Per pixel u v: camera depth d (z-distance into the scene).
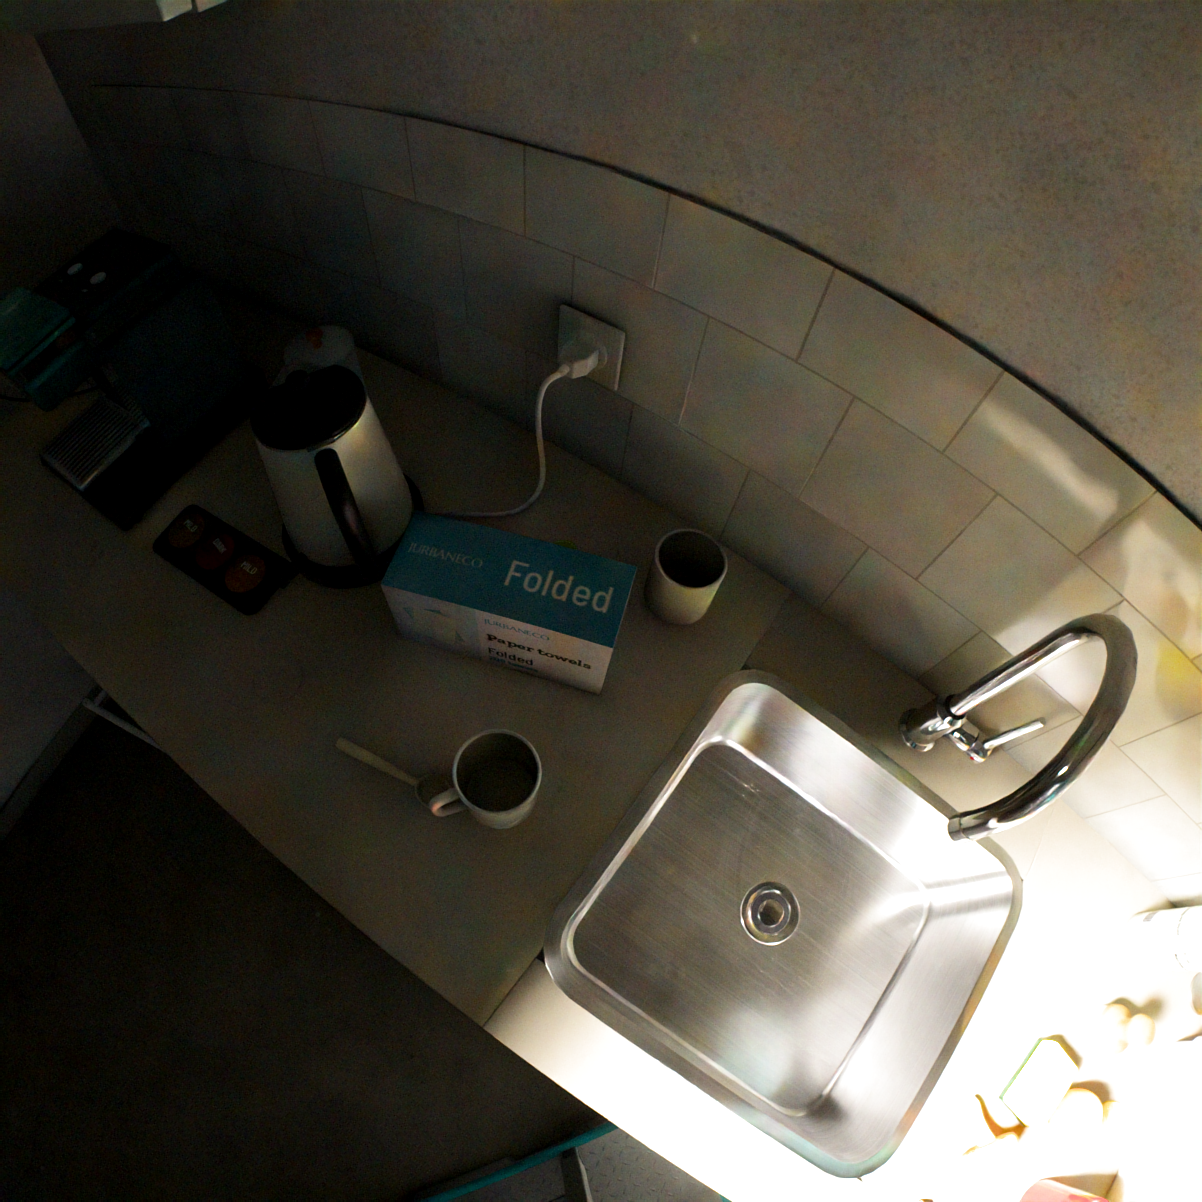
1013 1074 0.583
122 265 0.607
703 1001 0.772
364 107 0.471
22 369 0.570
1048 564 0.463
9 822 1.554
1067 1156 0.553
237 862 1.559
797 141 0.322
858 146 0.300
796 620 0.734
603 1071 0.600
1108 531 0.395
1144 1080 0.571
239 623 0.733
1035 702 0.595
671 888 0.811
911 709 0.697
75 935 1.498
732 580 0.748
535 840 0.664
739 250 0.423
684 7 0.272
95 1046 1.419
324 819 0.669
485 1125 1.391
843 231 0.362
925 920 0.792
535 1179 1.233
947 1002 0.641
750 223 0.401
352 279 0.729
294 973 1.486
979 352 0.367
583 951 0.790
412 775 0.671
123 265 0.607
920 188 0.300
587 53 0.336
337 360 0.718
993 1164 0.512
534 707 0.703
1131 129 0.185
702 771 0.853
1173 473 0.323
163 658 0.722
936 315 0.370
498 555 0.618
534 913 0.644
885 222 0.336
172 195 0.741
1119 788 0.582
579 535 0.764
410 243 0.619
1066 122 0.206
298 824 0.668
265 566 0.722
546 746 0.691
